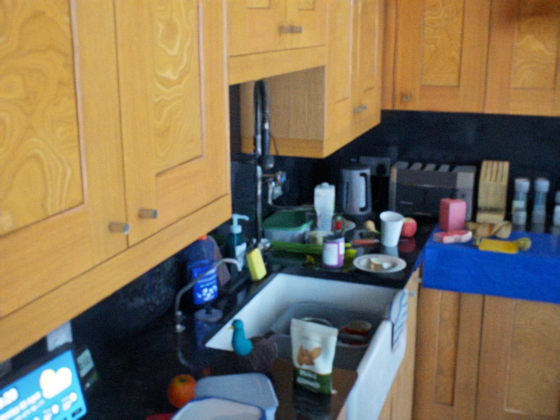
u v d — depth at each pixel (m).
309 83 2.440
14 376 1.301
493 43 3.076
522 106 3.096
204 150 1.577
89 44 1.140
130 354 1.873
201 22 1.508
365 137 3.377
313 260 2.560
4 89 0.978
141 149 1.319
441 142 3.256
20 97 1.009
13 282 1.018
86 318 1.755
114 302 1.870
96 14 1.151
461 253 2.703
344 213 3.087
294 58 2.092
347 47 2.678
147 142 1.337
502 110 3.129
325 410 1.603
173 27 1.408
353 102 2.807
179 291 2.221
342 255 2.518
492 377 2.804
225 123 1.668
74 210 1.143
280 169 3.017
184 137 1.493
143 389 1.696
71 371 1.426
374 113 3.206
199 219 1.577
